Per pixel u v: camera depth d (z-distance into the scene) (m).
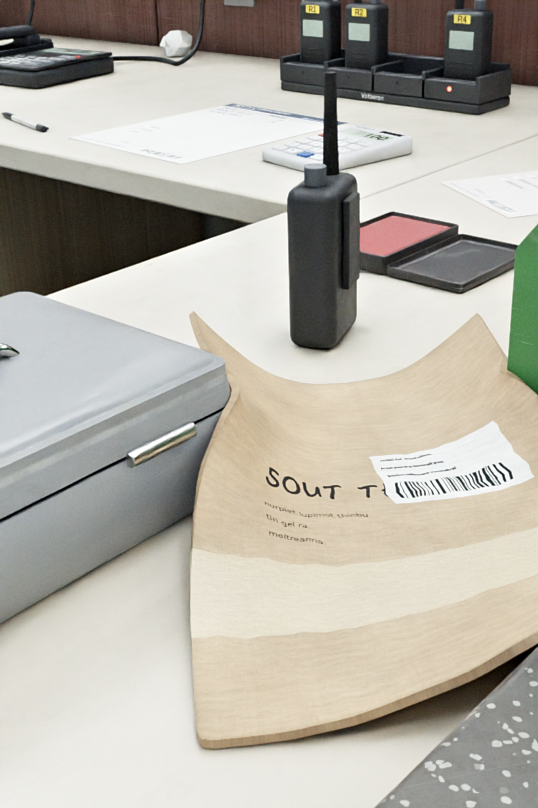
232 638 0.456
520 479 0.558
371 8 1.498
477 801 0.335
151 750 0.407
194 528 0.496
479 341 0.643
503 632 0.421
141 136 1.362
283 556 0.502
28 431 0.465
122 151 1.294
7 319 0.581
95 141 1.343
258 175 1.173
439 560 0.501
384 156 1.214
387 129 1.361
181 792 0.388
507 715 0.368
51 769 0.400
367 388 0.669
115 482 0.498
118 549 0.519
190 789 0.389
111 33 2.159
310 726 0.406
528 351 0.588
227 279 0.876
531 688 0.380
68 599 0.494
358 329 0.773
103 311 0.819
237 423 0.541
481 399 0.612
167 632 0.470
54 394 0.495
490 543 0.506
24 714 0.426
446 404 0.630
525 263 0.571
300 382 0.671
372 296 0.832
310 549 0.511
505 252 0.908
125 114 1.494
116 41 2.158
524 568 0.473
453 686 0.407
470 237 0.934
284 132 1.359
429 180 1.134
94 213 1.941
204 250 0.945
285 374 0.708
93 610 0.486
